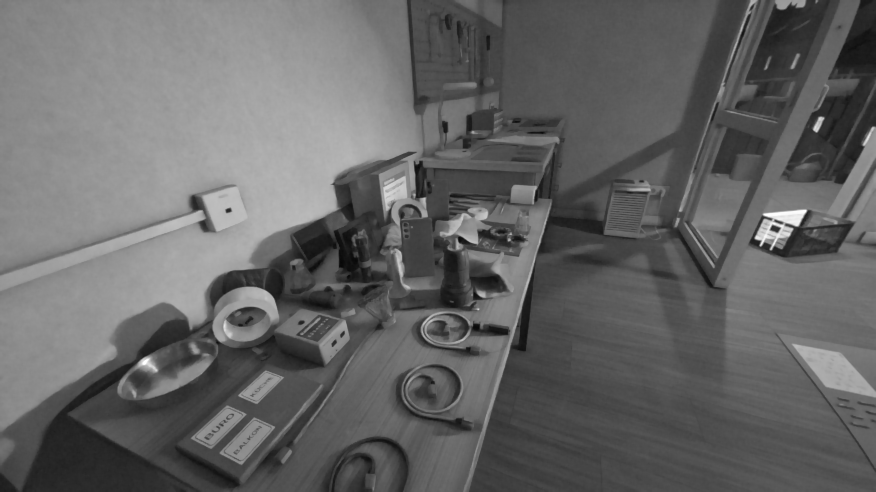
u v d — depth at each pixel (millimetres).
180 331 669
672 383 1404
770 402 1312
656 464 1120
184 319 673
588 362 1529
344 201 1100
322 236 984
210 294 716
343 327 598
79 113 500
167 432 473
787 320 1723
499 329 617
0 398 468
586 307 1896
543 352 1600
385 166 1071
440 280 802
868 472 1074
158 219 607
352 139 1093
